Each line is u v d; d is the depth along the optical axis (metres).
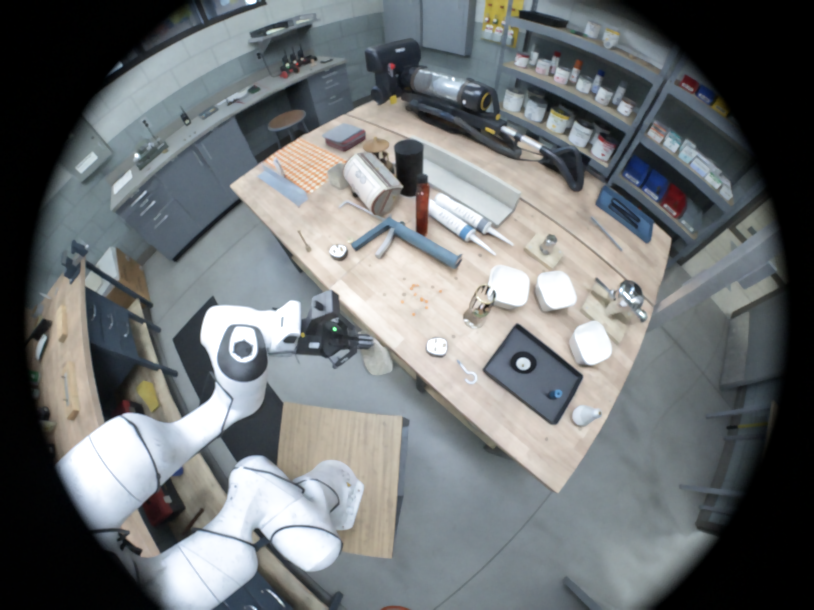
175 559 0.192
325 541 0.346
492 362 0.716
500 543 1.180
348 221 0.927
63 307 0.856
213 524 0.276
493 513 1.262
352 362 1.648
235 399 0.381
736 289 1.745
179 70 1.222
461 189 0.948
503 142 1.117
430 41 1.951
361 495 0.673
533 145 0.944
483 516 1.259
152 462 0.204
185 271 2.003
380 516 0.653
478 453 1.411
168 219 1.699
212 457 1.399
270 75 1.837
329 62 1.814
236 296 1.865
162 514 0.904
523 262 0.839
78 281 0.951
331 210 0.954
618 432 1.376
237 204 2.277
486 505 1.285
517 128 2.053
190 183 1.675
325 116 2.230
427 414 1.514
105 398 1.118
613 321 0.728
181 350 1.692
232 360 0.353
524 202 0.947
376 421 0.766
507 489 1.314
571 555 1.089
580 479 1.289
